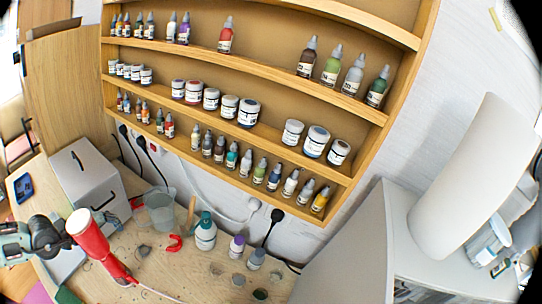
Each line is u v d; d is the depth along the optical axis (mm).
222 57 319
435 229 192
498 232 144
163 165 695
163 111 548
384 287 166
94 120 609
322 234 538
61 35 323
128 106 557
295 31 314
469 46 182
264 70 303
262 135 394
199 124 513
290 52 338
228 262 583
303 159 354
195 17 366
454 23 179
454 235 168
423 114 289
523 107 144
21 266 597
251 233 670
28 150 1035
